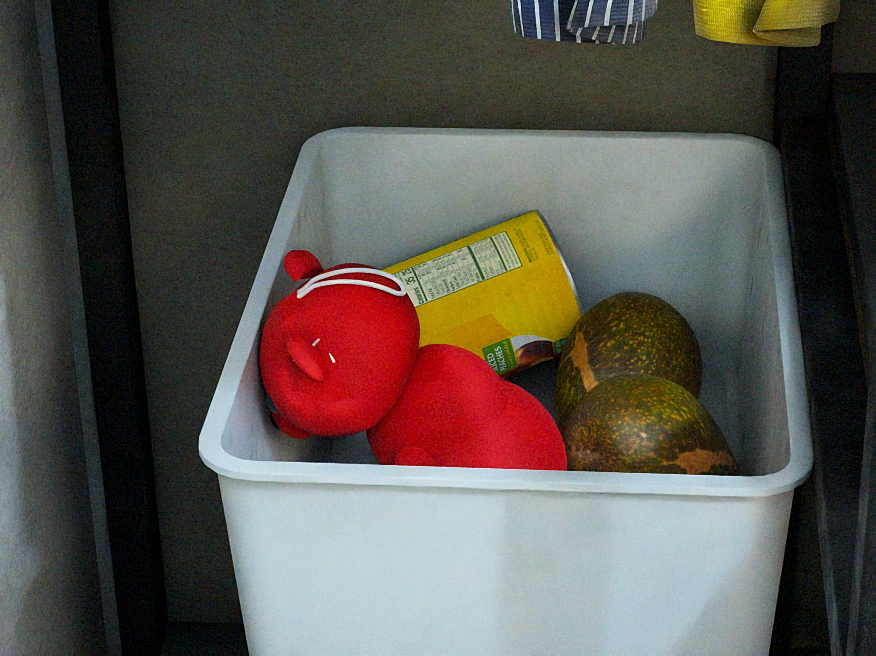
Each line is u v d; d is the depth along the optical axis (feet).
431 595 2.977
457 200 3.860
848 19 3.721
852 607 2.302
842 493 2.725
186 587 4.411
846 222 3.900
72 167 3.916
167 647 4.391
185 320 4.117
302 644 3.044
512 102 3.848
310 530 2.936
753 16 2.073
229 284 4.072
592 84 3.819
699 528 2.878
